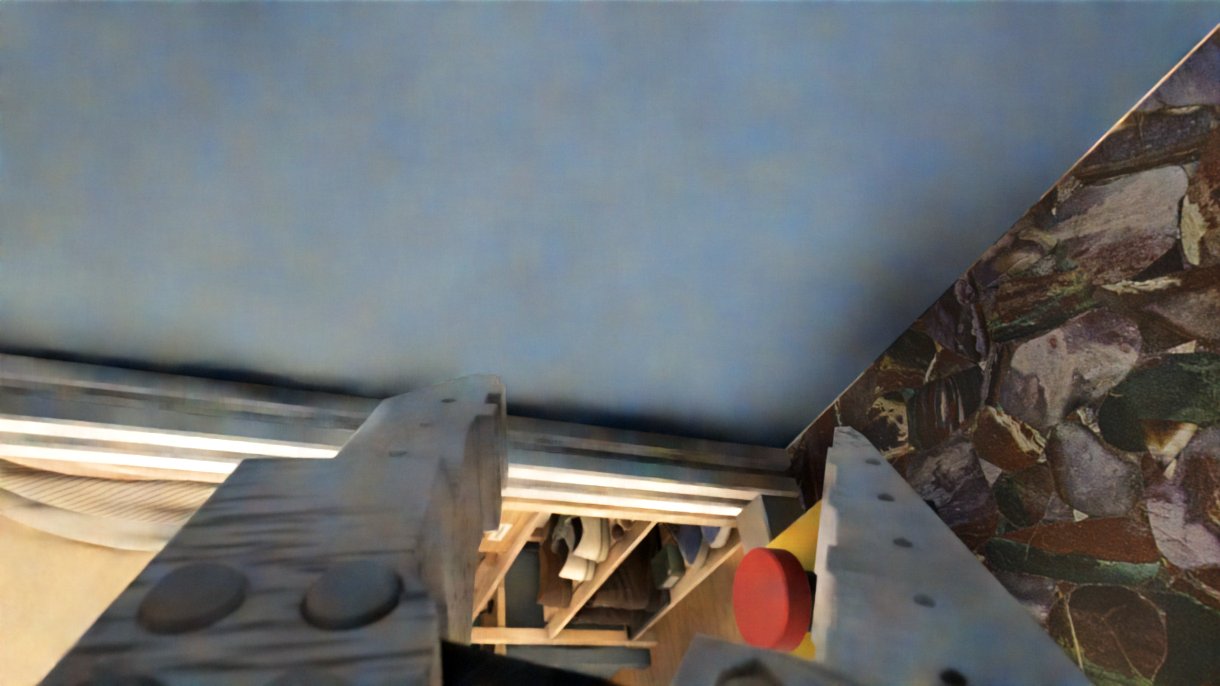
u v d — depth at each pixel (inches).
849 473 3.62
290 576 2.03
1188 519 9.47
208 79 9.07
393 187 10.55
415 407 4.26
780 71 9.82
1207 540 9.24
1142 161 10.70
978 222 12.36
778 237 12.12
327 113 9.57
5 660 64.75
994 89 10.41
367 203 10.71
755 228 11.91
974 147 11.15
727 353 14.33
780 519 16.02
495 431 4.25
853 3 9.22
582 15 8.95
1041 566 11.16
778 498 16.36
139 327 12.10
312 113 9.55
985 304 12.80
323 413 13.62
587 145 10.37
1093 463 10.67
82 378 12.37
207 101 9.28
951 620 2.52
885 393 14.68
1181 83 10.38
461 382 4.73
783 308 13.49
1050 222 11.90
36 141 9.45
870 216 11.99
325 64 9.08
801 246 12.33
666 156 10.65
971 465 12.56
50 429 11.93
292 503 2.37
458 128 9.94
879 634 2.43
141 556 82.77
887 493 3.43
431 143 10.07
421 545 2.25
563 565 75.49
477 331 13.06
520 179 10.68
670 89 9.84
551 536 81.50
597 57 9.38
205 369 13.04
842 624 2.48
